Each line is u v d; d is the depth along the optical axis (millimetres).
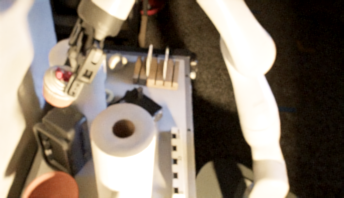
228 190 1197
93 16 484
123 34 1345
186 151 851
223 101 1967
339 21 2766
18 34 748
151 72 1021
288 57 2340
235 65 612
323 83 2162
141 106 896
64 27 1332
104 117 601
